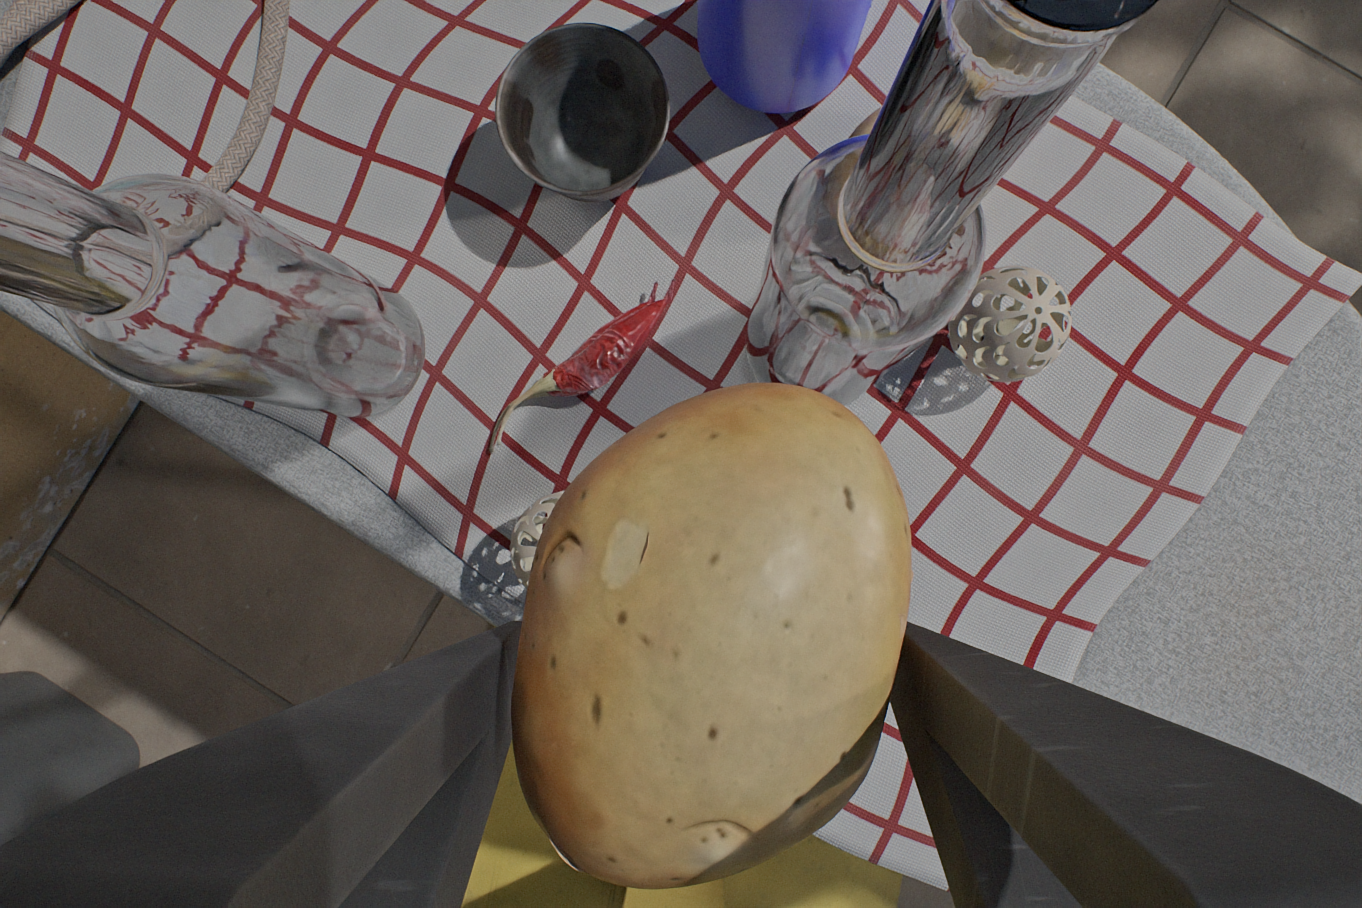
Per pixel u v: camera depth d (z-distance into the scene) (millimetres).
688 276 449
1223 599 437
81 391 1216
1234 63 1327
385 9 458
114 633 1323
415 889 111
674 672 111
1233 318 442
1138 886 76
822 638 113
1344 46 1324
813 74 407
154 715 1316
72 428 1239
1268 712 434
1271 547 438
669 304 449
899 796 435
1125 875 78
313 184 455
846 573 115
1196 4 1332
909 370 444
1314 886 69
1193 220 444
